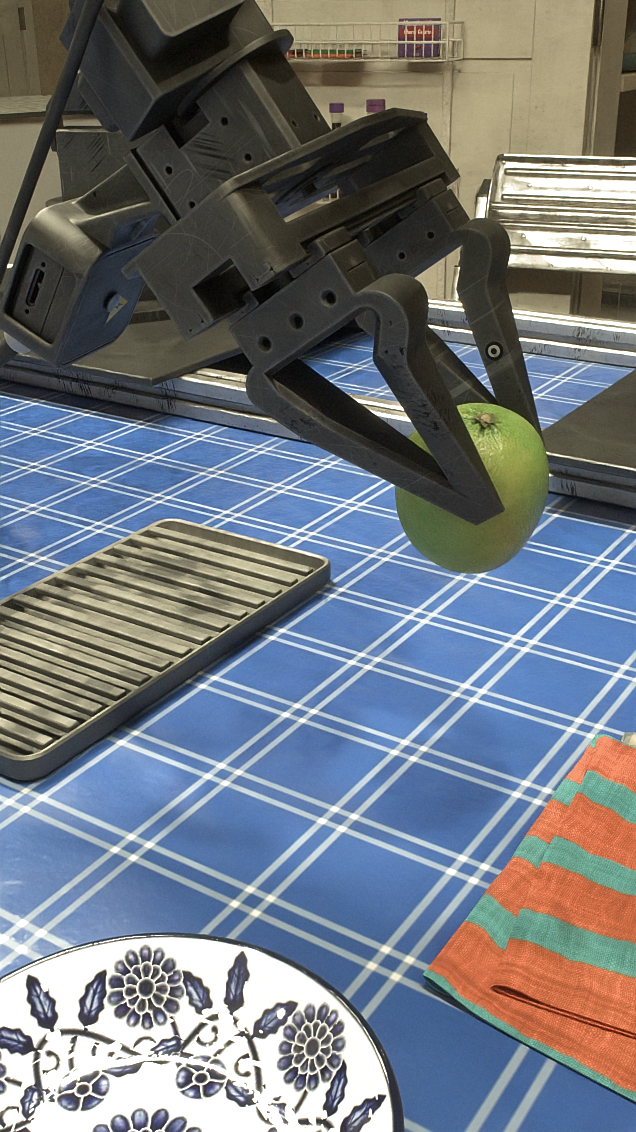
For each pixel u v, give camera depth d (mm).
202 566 624
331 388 346
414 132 399
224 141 348
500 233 387
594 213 2401
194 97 341
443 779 454
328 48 2433
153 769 462
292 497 720
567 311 2578
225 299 312
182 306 306
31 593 583
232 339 922
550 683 518
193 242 297
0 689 512
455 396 399
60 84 336
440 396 331
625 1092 322
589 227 2447
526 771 458
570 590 601
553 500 711
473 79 2468
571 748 472
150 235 399
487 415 358
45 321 391
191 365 859
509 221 2505
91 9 316
